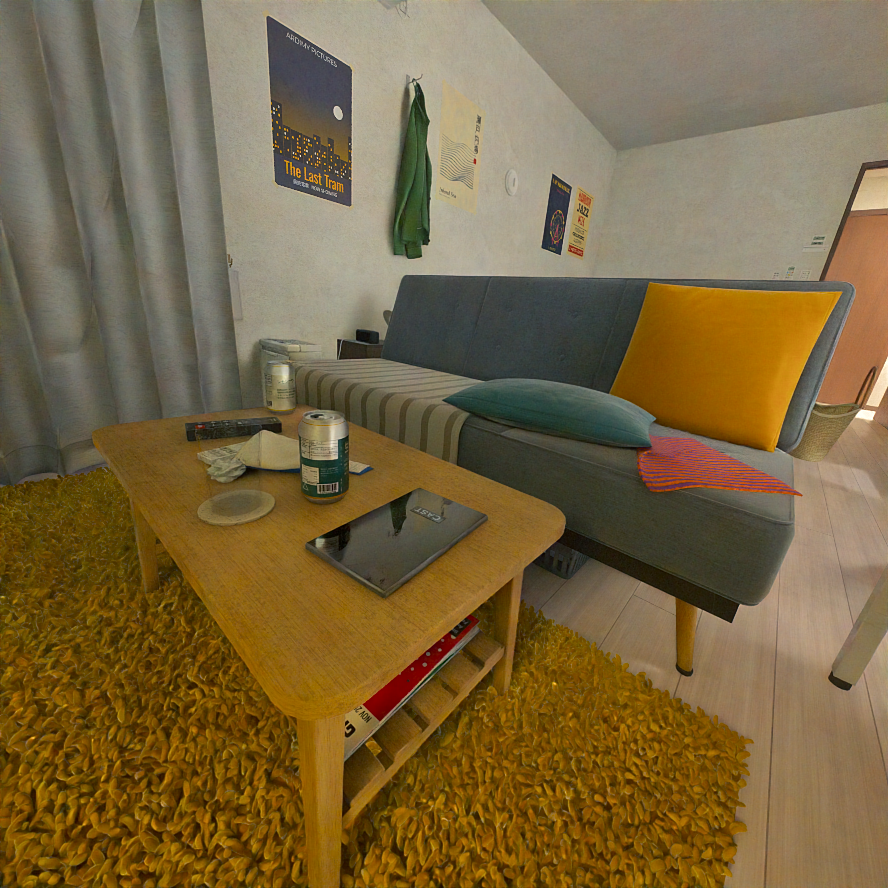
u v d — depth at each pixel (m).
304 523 0.484
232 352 1.618
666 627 0.900
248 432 0.759
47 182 1.145
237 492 0.535
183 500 0.511
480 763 0.574
